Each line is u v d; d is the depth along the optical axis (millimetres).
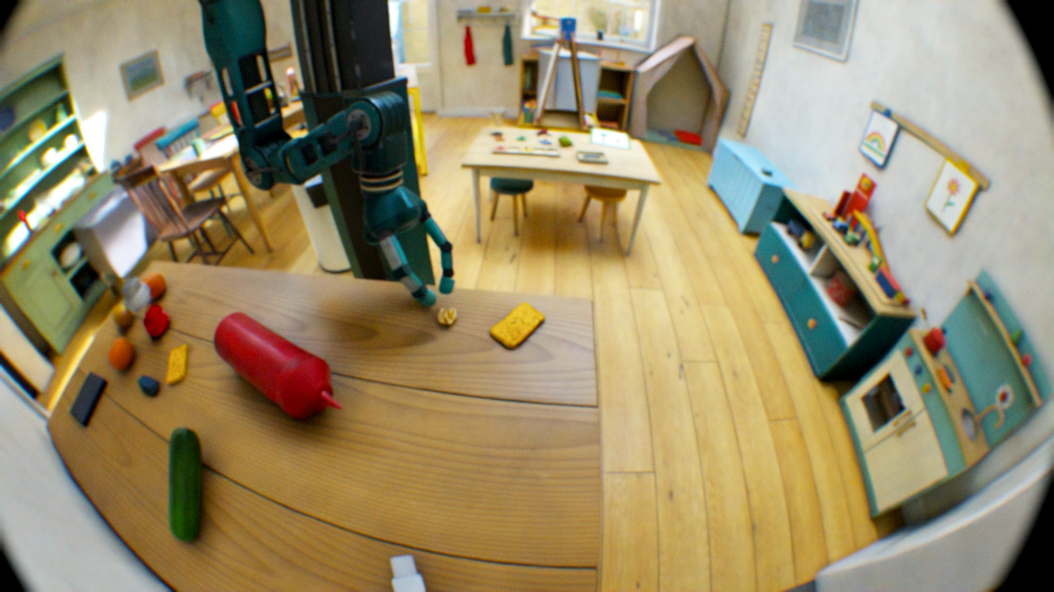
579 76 1703
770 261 1725
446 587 241
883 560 363
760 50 2008
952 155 538
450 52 3160
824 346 1196
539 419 379
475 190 1657
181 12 1713
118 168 1576
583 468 336
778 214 1690
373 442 349
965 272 547
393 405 385
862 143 1150
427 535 279
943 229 671
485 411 385
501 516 298
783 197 1605
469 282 1672
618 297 1616
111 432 266
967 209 509
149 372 365
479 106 3605
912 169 825
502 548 273
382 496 304
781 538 754
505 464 340
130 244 1287
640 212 1637
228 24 267
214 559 206
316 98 529
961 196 527
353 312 489
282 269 1730
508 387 409
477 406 390
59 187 1008
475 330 472
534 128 2003
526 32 2949
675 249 1912
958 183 532
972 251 501
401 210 411
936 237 720
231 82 342
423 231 767
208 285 524
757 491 905
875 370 901
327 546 255
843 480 843
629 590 728
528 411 387
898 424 699
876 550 506
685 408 1185
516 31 2950
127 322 412
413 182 672
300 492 293
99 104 1217
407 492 311
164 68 1860
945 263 670
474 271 1730
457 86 3446
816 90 1475
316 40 441
